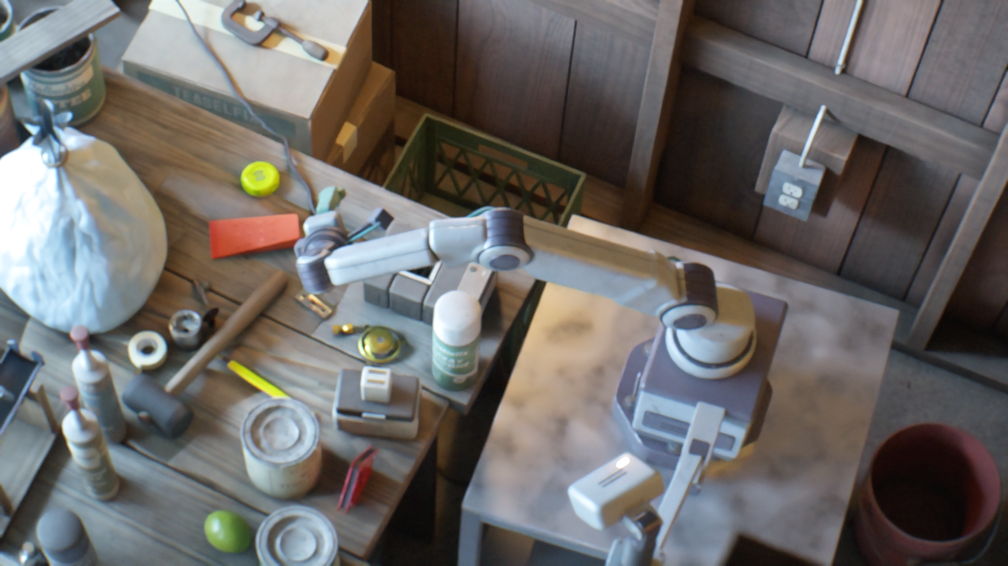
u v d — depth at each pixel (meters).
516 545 3.181
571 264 2.418
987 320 3.680
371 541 2.652
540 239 2.390
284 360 2.817
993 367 3.669
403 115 3.925
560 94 3.712
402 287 2.832
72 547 2.398
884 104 3.266
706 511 2.735
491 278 2.860
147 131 3.045
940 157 3.288
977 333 3.714
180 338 2.777
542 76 3.692
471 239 2.368
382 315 2.880
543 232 2.400
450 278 2.848
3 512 2.578
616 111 3.673
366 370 2.685
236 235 2.930
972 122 3.260
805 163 3.365
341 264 2.398
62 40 2.914
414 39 3.782
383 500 2.692
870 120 3.294
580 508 2.112
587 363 2.872
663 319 2.535
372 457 2.688
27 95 3.004
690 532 2.712
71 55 3.028
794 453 2.804
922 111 3.264
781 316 2.704
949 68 3.183
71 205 2.714
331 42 3.357
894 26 3.161
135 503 2.649
